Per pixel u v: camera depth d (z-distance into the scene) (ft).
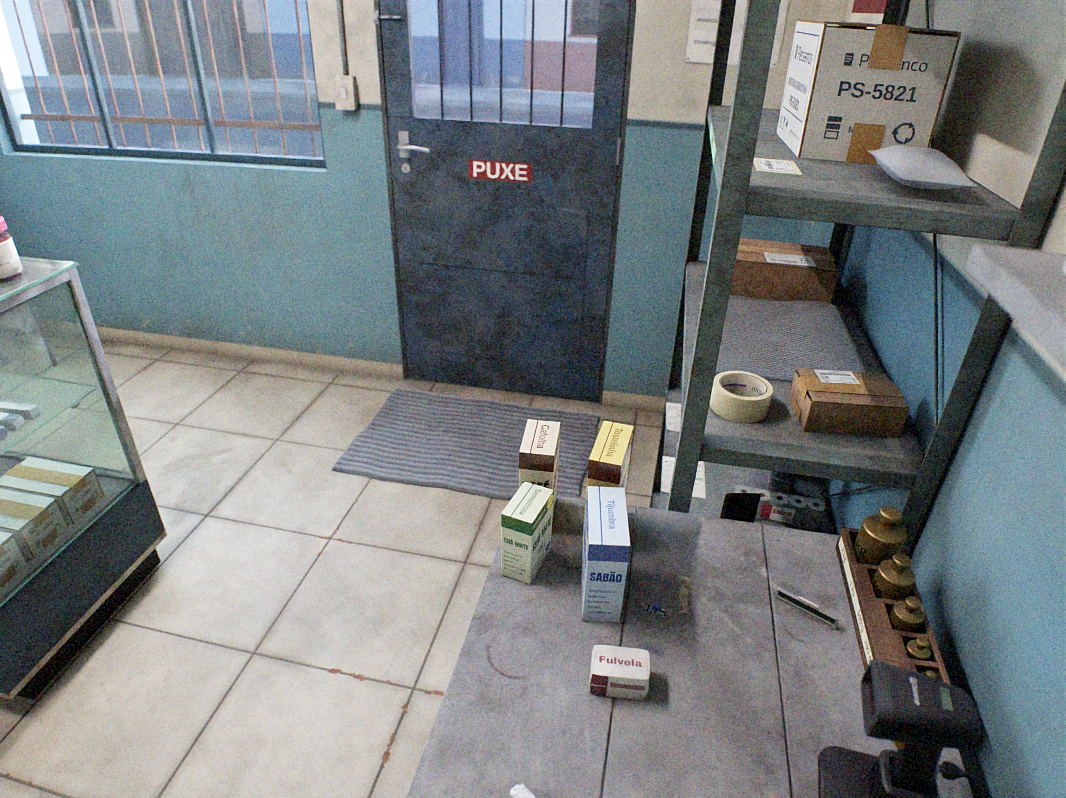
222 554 6.620
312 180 8.483
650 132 7.401
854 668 2.659
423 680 5.479
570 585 3.015
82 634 5.572
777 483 5.070
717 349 3.124
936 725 1.847
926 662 2.525
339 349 9.740
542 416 8.988
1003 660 2.510
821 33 3.170
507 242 8.395
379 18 7.342
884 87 3.221
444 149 7.965
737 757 2.326
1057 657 2.187
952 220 2.642
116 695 5.207
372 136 8.041
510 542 2.928
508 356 9.233
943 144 3.738
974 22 3.454
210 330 10.041
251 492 7.464
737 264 5.082
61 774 4.621
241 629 5.842
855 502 4.548
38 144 9.249
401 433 8.537
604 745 2.357
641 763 2.302
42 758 4.712
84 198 9.293
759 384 3.756
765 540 3.307
